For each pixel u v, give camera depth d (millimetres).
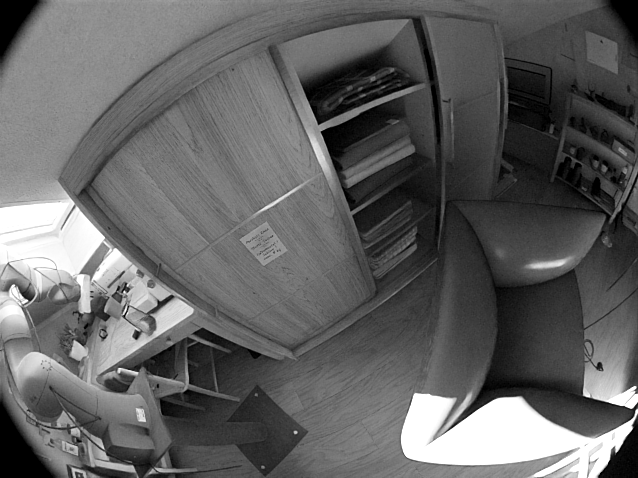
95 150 232
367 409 782
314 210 634
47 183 168
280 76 386
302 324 959
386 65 672
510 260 462
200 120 366
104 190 313
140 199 378
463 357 309
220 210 500
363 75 600
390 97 569
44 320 394
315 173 568
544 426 113
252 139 444
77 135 185
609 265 474
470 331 340
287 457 668
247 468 624
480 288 398
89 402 165
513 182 1324
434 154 783
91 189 286
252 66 349
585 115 594
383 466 532
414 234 1108
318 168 563
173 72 250
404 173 808
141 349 566
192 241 504
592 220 288
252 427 731
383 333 1043
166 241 465
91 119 194
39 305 304
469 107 642
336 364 1007
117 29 96
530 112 960
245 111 401
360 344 1045
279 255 666
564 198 979
